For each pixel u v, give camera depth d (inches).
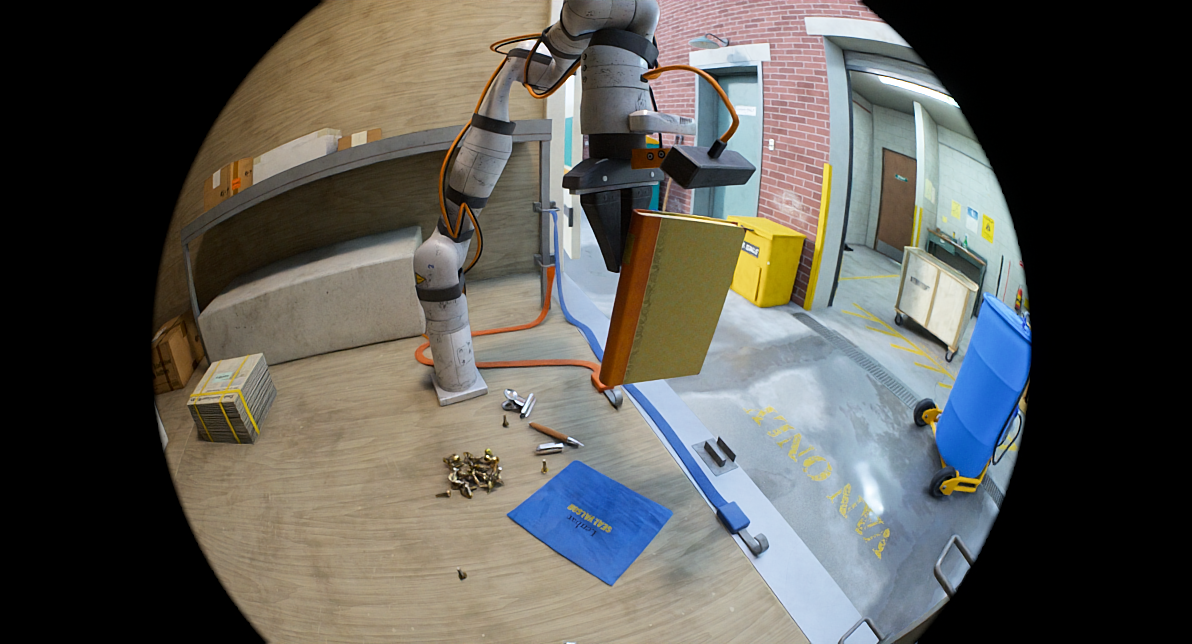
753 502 23.34
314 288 33.86
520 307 48.62
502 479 25.38
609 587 18.46
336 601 14.23
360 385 33.43
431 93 40.04
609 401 33.21
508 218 54.05
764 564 18.83
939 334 83.54
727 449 27.31
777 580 17.58
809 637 13.21
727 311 103.87
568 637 15.47
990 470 39.15
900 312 99.71
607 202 14.71
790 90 84.85
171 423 20.39
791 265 102.94
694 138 139.26
